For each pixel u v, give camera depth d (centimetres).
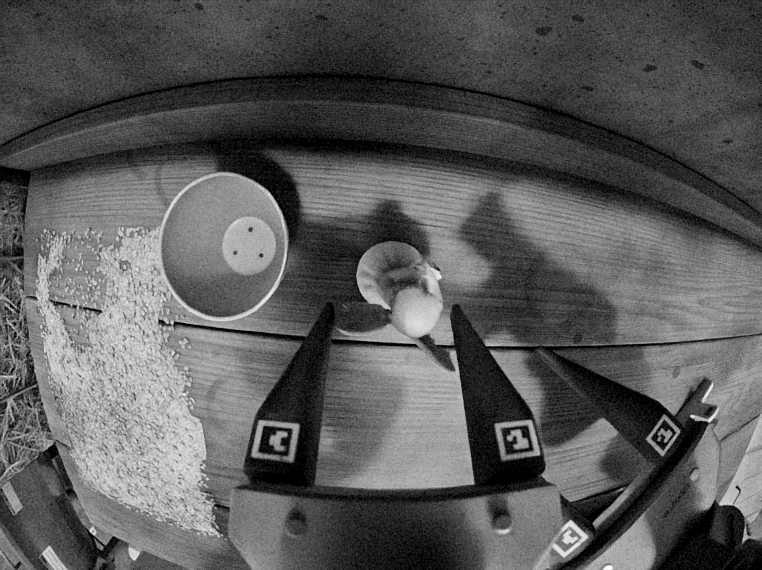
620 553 8.0
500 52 14.5
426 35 14.1
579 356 30.5
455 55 15.8
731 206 21.7
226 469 30.0
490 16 11.5
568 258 29.3
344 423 29.9
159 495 29.9
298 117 21.8
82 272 26.9
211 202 23.6
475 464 10.6
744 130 10.5
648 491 9.3
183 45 13.5
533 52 13.7
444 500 8.0
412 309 14.3
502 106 19.8
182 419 29.0
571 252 29.3
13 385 24.4
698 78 9.2
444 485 31.3
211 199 23.3
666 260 30.1
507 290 29.3
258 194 23.1
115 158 25.9
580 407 31.2
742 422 36.2
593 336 30.3
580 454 32.1
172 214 20.8
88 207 26.2
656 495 8.5
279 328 28.6
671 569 5.5
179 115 19.4
